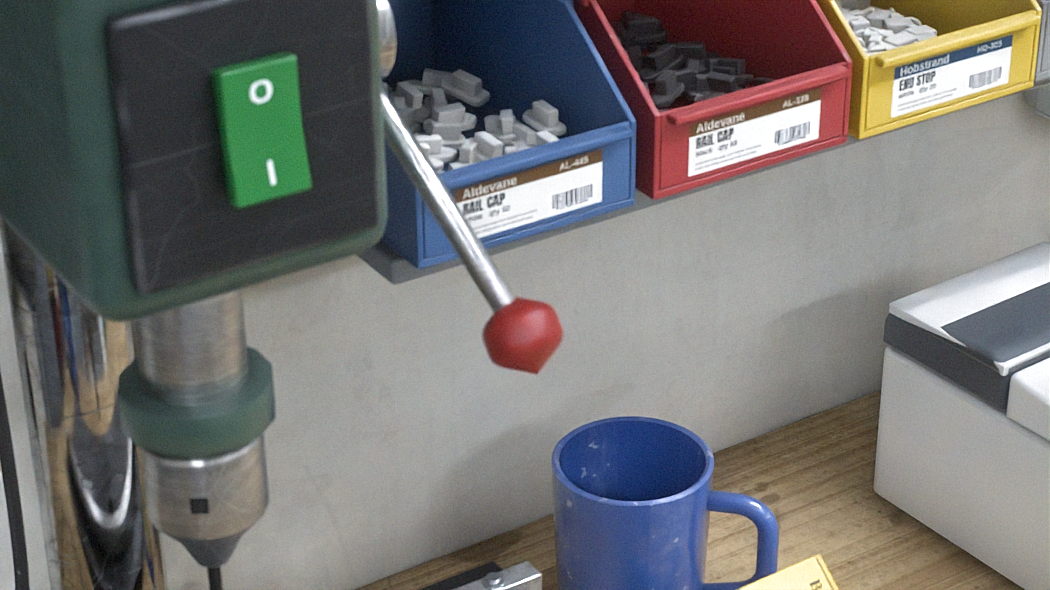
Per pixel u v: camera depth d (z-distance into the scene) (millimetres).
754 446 1287
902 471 1207
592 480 1146
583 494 1076
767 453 1280
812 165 1233
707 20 1033
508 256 1137
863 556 1190
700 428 1271
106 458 826
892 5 1087
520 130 937
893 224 1290
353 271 1086
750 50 1010
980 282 1197
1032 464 1119
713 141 926
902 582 1169
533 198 887
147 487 732
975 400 1144
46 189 639
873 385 1340
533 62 954
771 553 1099
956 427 1159
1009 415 1123
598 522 1078
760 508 1091
